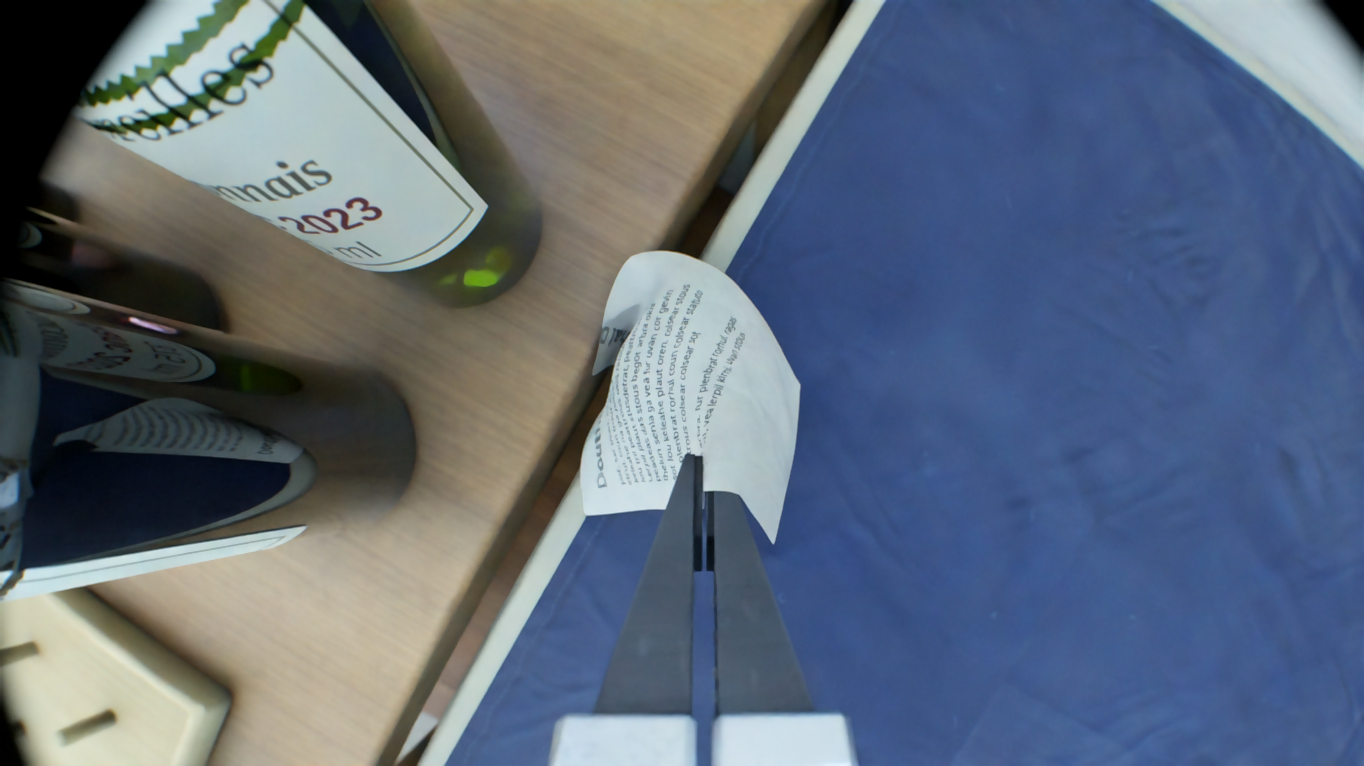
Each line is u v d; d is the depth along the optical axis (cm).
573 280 22.8
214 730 22.6
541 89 22.6
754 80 22.9
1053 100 24.9
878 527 25.4
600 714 11.2
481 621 59.2
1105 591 25.7
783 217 24.8
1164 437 25.5
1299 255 25.4
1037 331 25.2
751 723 10.8
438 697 59.3
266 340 22.6
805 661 25.5
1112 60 24.9
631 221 22.8
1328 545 25.9
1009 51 24.8
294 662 23.1
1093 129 25.0
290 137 10.5
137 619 22.9
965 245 25.0
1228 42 25.1
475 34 22.4
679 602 13.4
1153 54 24.9
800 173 24.8
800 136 24.8
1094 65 24.9
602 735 10.5
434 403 22.9
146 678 21.2
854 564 25.4
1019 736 25.8
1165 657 25.8
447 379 22.9
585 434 58.8
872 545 25.4
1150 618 25.8
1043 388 25.3
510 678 25.2
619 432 22.1
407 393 22.8
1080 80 24.9
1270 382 25.5
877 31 24.6
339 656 23.1
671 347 20.3
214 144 9.7
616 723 10.7
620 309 22.9
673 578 13.9
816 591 25.4
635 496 22.6
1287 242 25.4
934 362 25.2
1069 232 25.1
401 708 23.4
